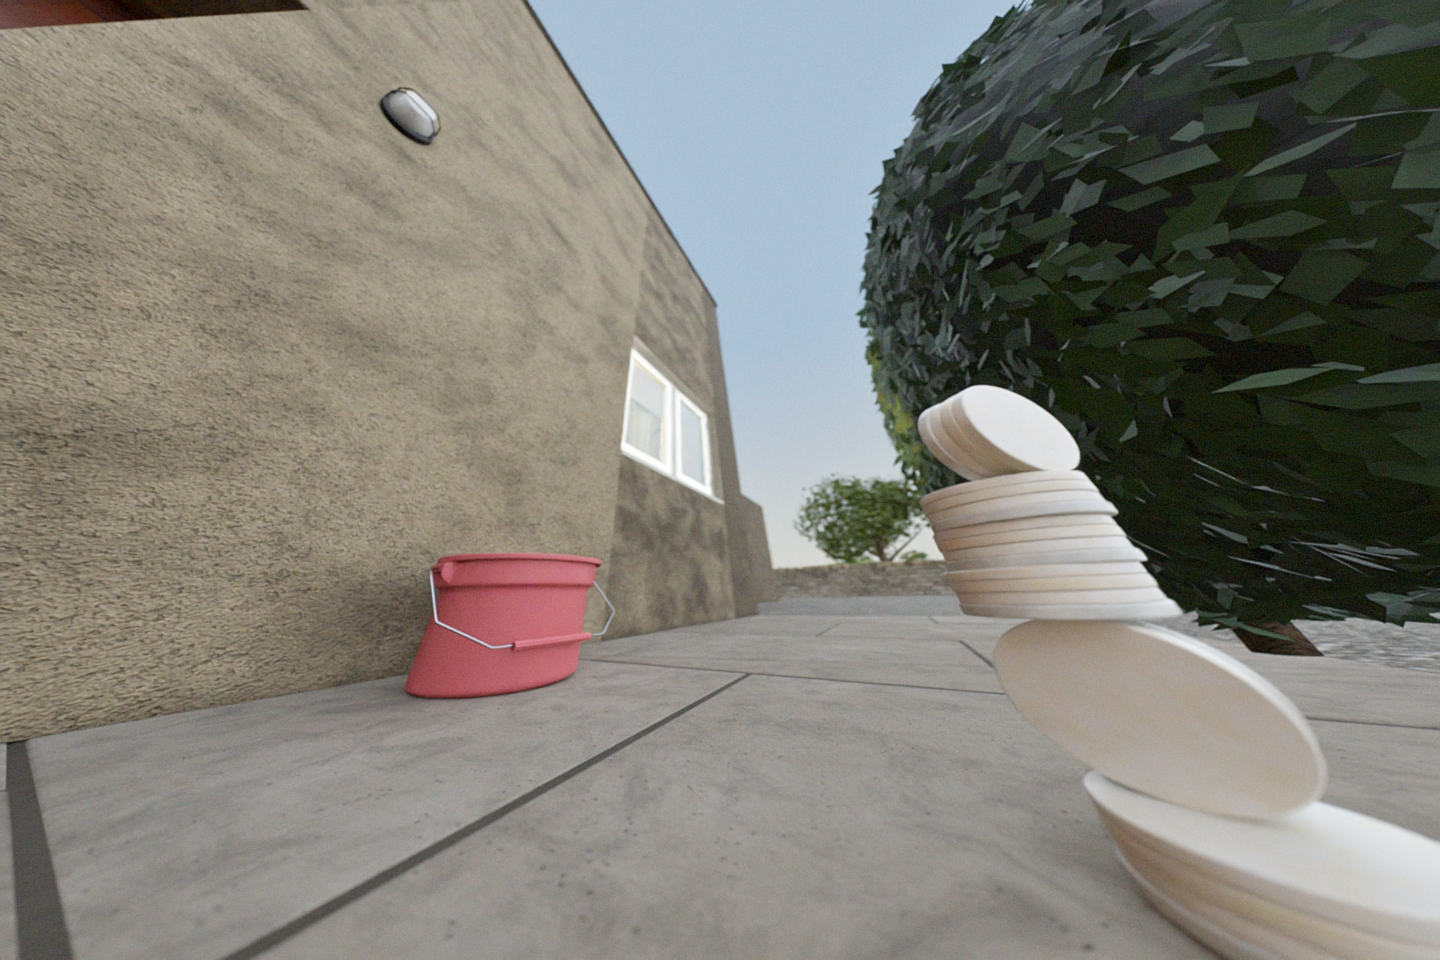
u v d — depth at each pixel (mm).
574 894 152
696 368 2780
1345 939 105
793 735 319
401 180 950
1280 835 134
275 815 216
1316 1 300
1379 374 304
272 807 225
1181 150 401
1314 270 309
